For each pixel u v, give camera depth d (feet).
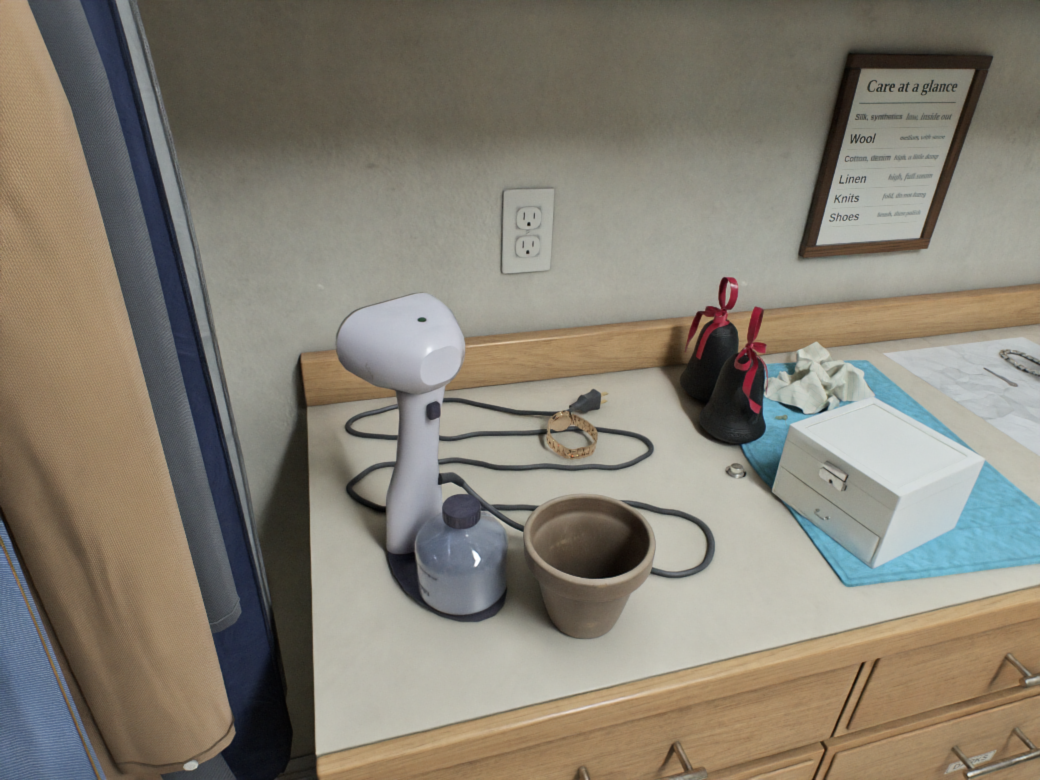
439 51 2.609
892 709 2.471
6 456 1.194
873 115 3.226
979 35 3.198
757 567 2.329
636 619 2.121
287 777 4.409
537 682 1.919
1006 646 2.472
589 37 2.732
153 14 2.315
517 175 2.927
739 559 2.359
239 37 2.413
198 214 2.660
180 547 1.406
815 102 3.139
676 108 2.973
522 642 2.033
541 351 3.280
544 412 3.037
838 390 3.261
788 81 3.053
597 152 2.974
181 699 1.554
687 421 3.095
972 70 3.252
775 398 3.242
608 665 1.975
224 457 1.989
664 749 2.173
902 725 2.606
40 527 1.276
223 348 2.949
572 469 2.744
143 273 1.398
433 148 2.778
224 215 2.687
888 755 2.656
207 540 1.737
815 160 3.288
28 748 1.173
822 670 2.095
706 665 1.988
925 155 3.417
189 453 1.616
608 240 3.197
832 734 2.485
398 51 2.571
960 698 2.581
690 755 2.236
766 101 3.071
